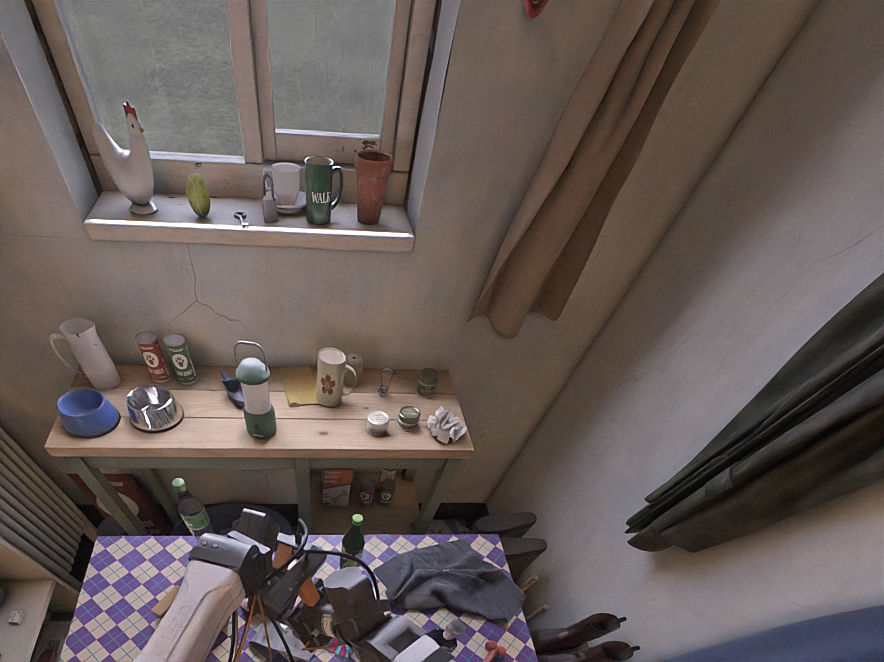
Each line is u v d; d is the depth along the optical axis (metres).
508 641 0.833
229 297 0.953
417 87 0.773
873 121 0.552
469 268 0.917
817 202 0.614
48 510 1.378
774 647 0.646
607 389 1.054
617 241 0.884
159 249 0.859
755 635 0.687
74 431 0.932
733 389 0.742
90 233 0.822
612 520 1.050
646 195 0.811
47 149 0.713
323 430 1.002
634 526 0.878
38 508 1.330
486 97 0.679
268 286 0.936
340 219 0.877
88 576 0.857
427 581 0.872
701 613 0.816
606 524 1.071
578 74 0.661
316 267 0.903
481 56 0.639
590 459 1.123
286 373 1.107
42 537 1.344
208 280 0.919
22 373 1.112
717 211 0.761
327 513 1.447
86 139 0.818
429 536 0.959
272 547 0.444
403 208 0.927
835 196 0.593
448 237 0.861
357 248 0.867
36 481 1.326
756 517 0.682
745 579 0.731
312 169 0.774
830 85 0.593
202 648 0.324
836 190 0.592
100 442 0.941
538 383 1.219
